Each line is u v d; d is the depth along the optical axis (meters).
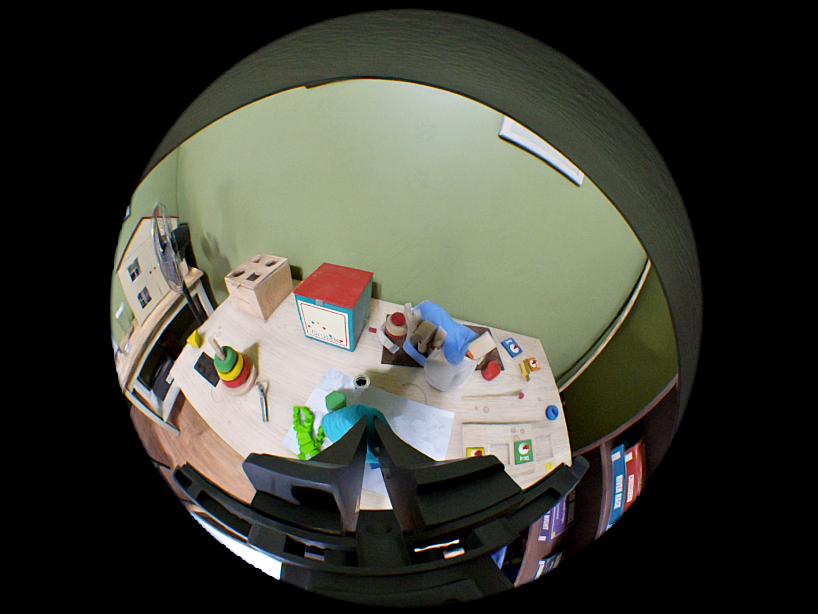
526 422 0.332
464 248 0.461
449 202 0.392
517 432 0.303
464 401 0.372
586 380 0.581
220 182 0.331
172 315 0.390
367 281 0.404
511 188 0.334
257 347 0.351
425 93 0.208
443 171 0.345
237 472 0.366
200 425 0.413
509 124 0.215
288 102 0.190
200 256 0.594
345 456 0.052
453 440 0.297
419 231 0.452
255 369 0.302
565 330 0.568
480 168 0.322
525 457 0.250
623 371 0.346
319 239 0.498
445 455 0.270
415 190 0.386
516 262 0.454
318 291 0.344
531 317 0.561
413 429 0.307
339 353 0.409
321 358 0.386
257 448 0.185
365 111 0.251
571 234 0.353
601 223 0.287
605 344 0.476
